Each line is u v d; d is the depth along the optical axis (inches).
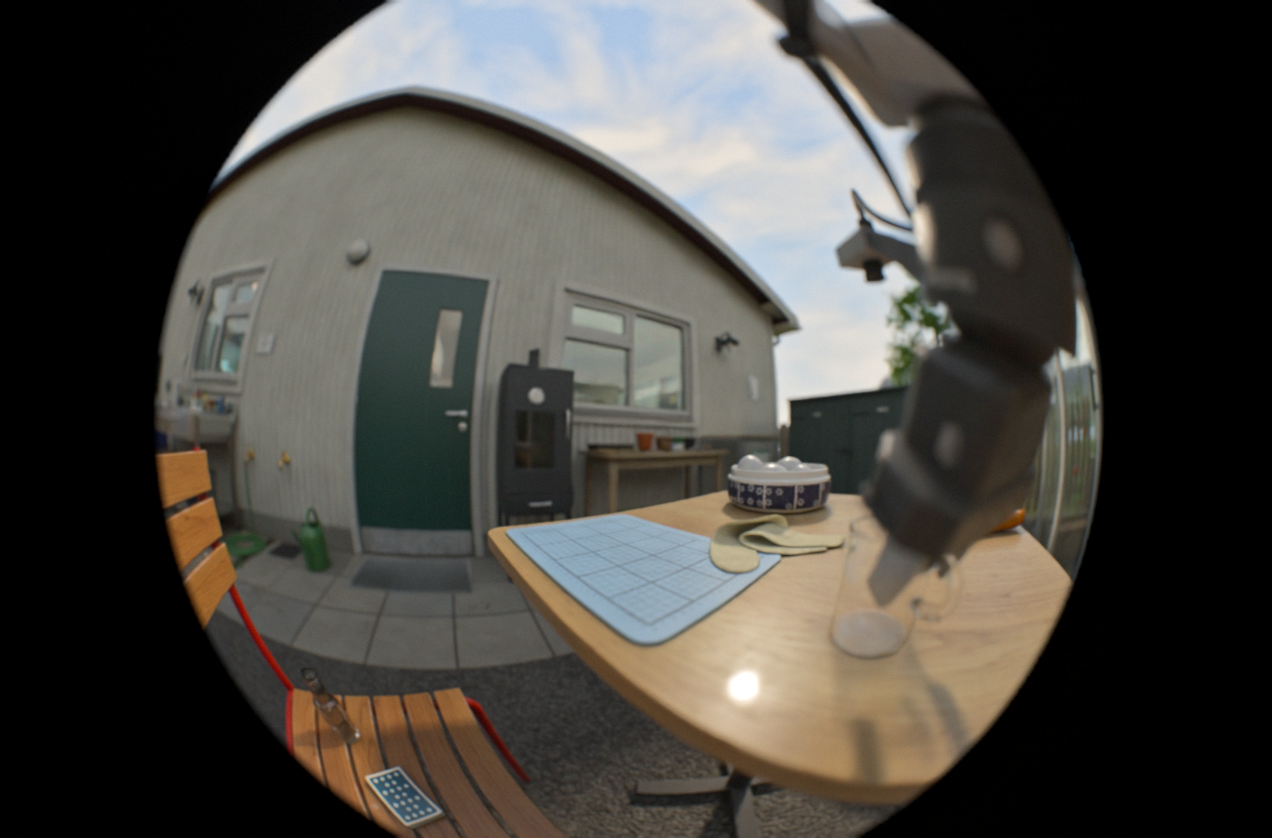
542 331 86.69
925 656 2.57
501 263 80.19
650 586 9.35
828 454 93.54
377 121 44.41
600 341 97.47
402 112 50.14
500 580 59.73
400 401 63.51
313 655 13.48
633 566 11.16
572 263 93.02
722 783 10.88
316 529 37.86
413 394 65.61
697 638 6.27
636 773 14.18
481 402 75.48
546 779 12.19
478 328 76.01
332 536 47.96
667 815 7.93
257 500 31.94
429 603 42.44
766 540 13.29
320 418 49.52
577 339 94.21
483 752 6.63
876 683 2.75
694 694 4.15
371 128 43.95
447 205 69.52
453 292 71.90
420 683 21.30
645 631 6.57
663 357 226.01
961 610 3.07
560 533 15.19
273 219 27.52
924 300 2.52
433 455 67.78
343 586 35.01
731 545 12.89
